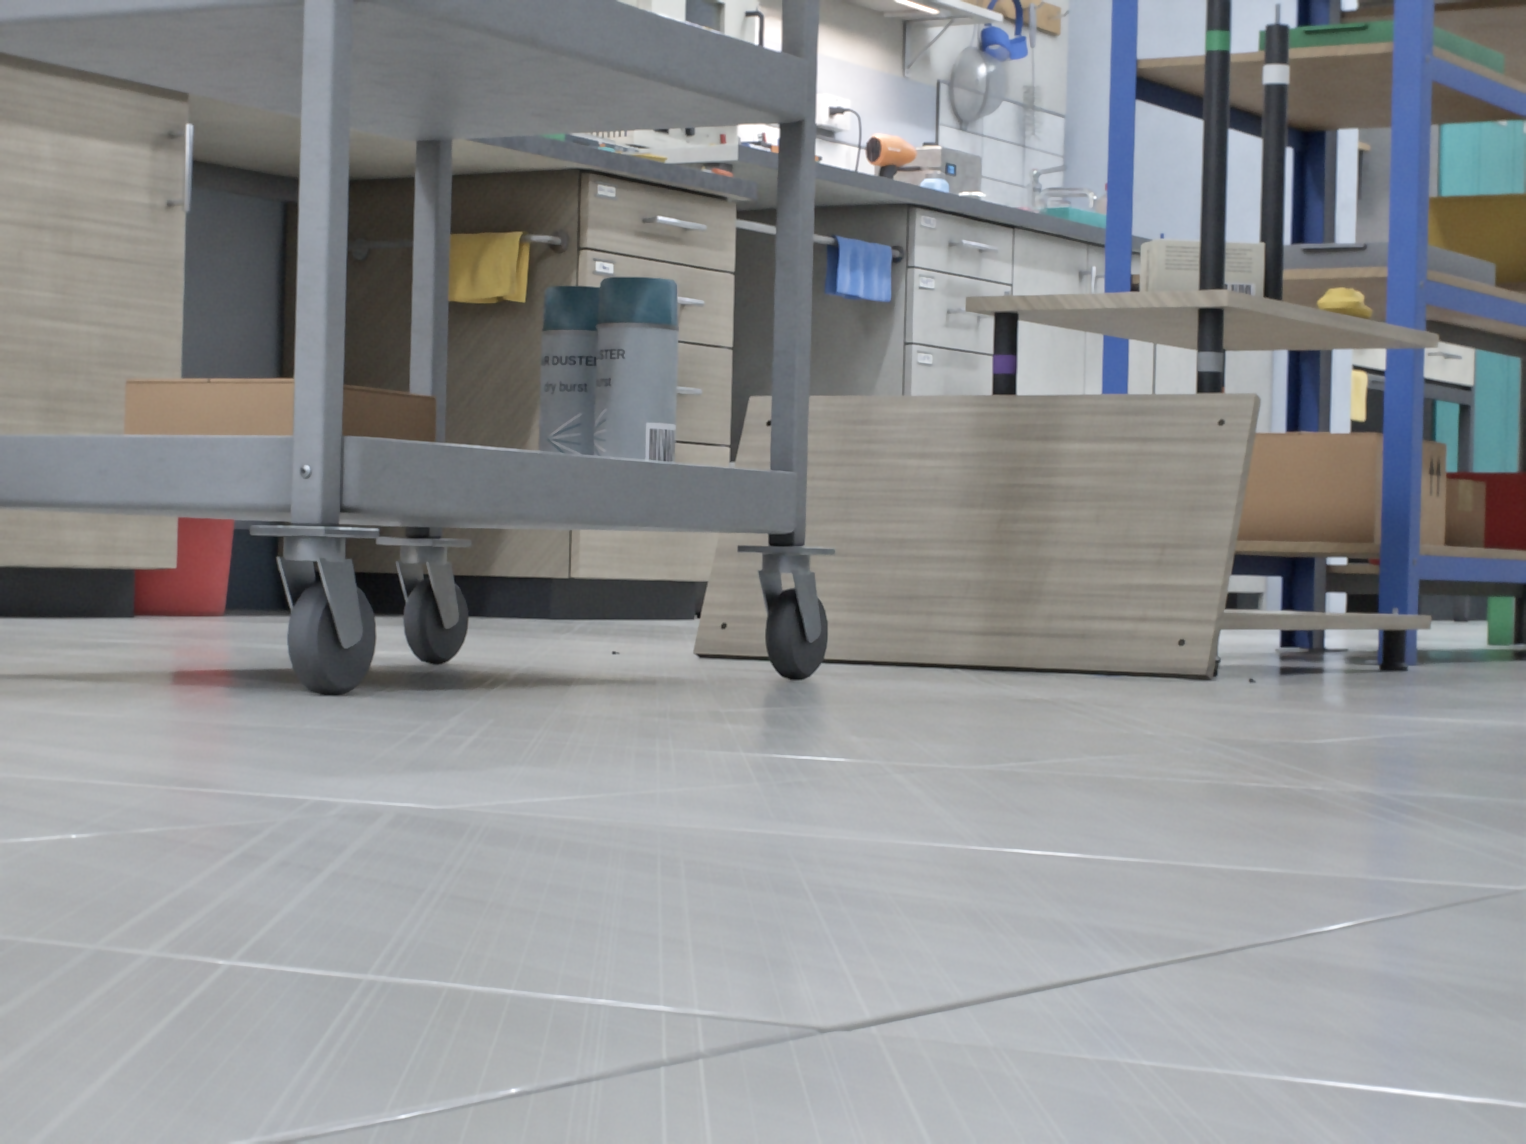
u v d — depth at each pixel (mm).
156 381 2351
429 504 2239
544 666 2939
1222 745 1813
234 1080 560
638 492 2477
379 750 1551
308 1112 529
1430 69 3840
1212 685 2917
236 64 2466
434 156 2884
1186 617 3063
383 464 2191
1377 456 3883
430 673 2668
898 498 3272
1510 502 4489
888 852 1055
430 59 2416
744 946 779
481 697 2214
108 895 859
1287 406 4504
